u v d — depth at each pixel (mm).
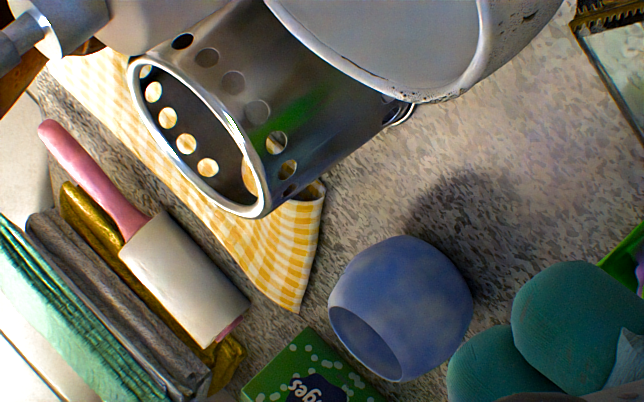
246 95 476
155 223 897
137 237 891
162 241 893
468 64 371
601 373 163
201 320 889
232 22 486
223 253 886
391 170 597
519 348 174
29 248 984
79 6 404
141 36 414
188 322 894
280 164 489
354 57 394
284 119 483
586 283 168
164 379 963
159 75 549
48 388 1152
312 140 495
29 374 1155
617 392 116
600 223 489
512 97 477
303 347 842
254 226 776
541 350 169
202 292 889
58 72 877
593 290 168
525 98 470
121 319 1002
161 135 548
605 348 163
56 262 1024
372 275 593
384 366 633
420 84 374
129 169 922
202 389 1013
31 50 593
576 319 166
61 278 980
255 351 999
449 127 528
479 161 529
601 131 447
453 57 383
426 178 576
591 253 509
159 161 842
